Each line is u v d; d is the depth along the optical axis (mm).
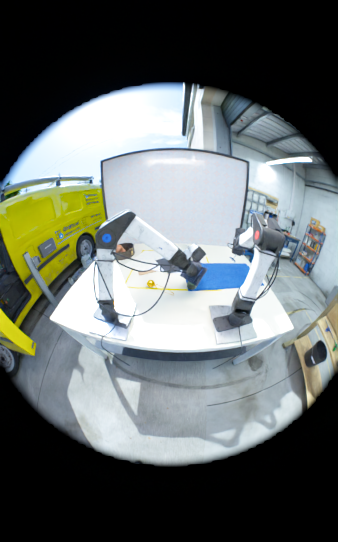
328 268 1167
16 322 528
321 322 407
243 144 1259
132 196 906
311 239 1670
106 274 338
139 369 861
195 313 523
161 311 534
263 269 292
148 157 673
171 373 843
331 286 1032
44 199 913
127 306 537
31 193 596
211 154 621
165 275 757
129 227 283
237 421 327
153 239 342
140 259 917
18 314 613
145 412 505
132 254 945
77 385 560
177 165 722
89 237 2420
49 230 1204
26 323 873
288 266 2408
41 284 957
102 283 348
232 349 804
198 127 566
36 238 958
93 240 2670
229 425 314
